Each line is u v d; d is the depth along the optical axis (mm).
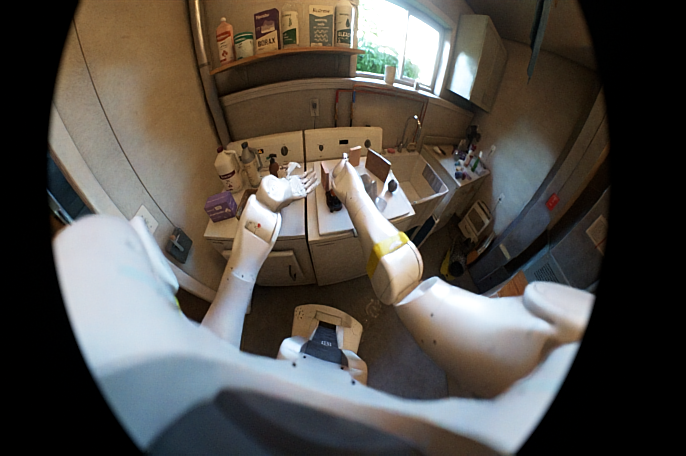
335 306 1020
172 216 355
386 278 182
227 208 568
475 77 645
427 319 99
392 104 1013
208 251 591
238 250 211
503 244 548
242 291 191
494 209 904
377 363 646
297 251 678
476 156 1215
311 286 1145
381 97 969
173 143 381
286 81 797
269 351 691
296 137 896
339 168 494
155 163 270
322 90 881
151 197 231
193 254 457
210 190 698
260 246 239
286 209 678
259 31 519
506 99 610
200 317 673
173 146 382
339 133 940
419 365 542
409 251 202
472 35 534
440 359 60
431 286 126
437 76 1045
